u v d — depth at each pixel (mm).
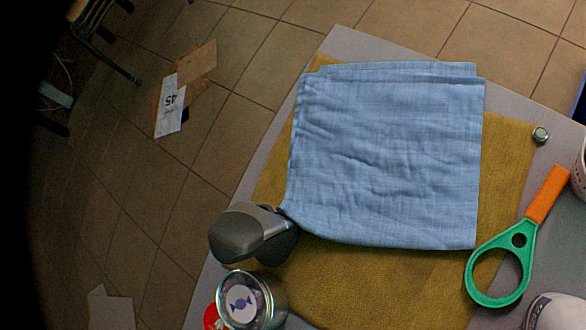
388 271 380
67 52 1465
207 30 1337
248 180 404
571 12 1266
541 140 391
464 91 405
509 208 386
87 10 755
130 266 1169
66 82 1404
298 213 368
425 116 401
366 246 386
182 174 1222
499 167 393
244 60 1290
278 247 362
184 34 1347
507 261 378
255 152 410
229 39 1316
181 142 1246
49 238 1219
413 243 374
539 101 1207
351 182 393
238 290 333
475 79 408
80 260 1185
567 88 1212
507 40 1250
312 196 392
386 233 378
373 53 424
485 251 380
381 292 377
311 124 406
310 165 398
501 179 391
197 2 1379
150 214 1202
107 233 1200
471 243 368
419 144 396
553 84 1216
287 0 1332
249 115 1245
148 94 1303
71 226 1219
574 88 1211
